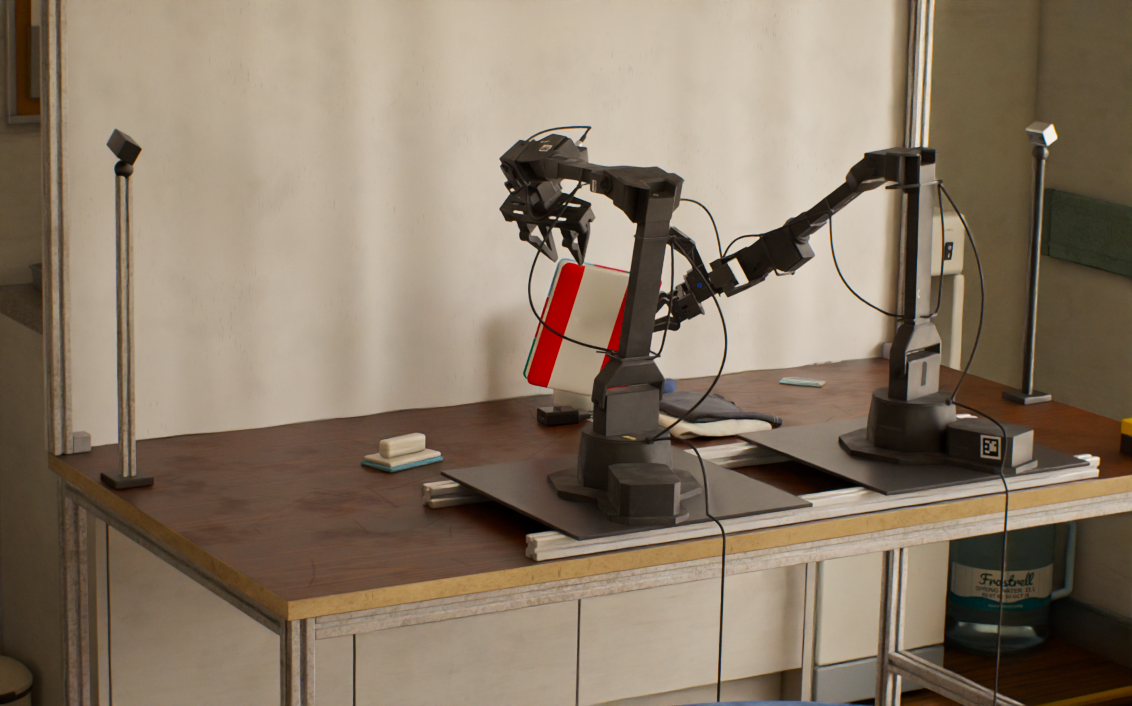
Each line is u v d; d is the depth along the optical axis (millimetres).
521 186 4135
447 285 4550
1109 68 5645
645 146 4706
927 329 4197
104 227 4227
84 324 4237
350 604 3588
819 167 4901
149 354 4309
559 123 4605
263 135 4332
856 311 4997
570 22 4579
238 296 4361
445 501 3988
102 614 4476
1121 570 5747
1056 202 5793
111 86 4192
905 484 4028
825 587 5363
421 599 3641
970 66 5748
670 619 5053
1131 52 5585
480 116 4530
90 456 4220
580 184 3958
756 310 4889
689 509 3873
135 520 3958
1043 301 5888
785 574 5167
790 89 4826
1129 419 4373
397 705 4793
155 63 4224
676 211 4763
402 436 4223
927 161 4170
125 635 4504
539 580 3730
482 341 4611
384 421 4481
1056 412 4645
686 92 4723
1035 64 5836
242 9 4275
